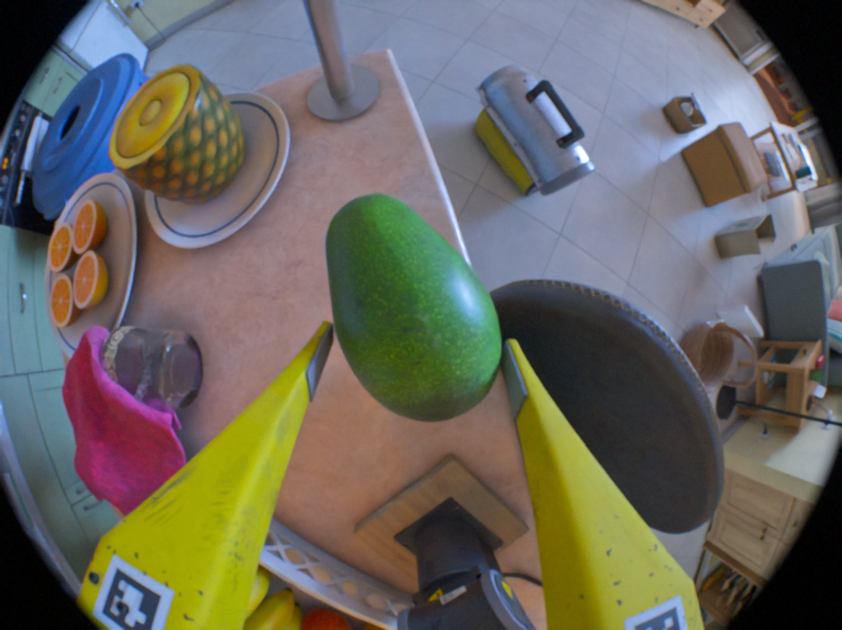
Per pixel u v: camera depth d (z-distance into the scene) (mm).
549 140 917
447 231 310
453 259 118
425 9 1262
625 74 1298
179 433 293
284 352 301
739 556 817
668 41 1350
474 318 112
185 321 297
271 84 309
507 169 1172
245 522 55
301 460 298
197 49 1210
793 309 977
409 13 1257
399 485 301
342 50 230
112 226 288
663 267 1258
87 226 250
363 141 310
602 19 1318
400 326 105
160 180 201
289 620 215
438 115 1238
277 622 200
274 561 233
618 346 225
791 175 934
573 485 68
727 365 1098
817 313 766
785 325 1061
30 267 555
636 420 287
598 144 1265
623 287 1244
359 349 112
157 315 296
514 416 109
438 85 1243
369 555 296
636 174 1269
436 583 194
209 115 196
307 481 297
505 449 306
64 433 593
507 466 305
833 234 946
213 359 298
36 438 445
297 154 307
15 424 368
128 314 294
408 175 311
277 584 283
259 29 1226
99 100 454
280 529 284
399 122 312
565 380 354
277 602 224
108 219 288
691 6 1112
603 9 1326
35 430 453
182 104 173
